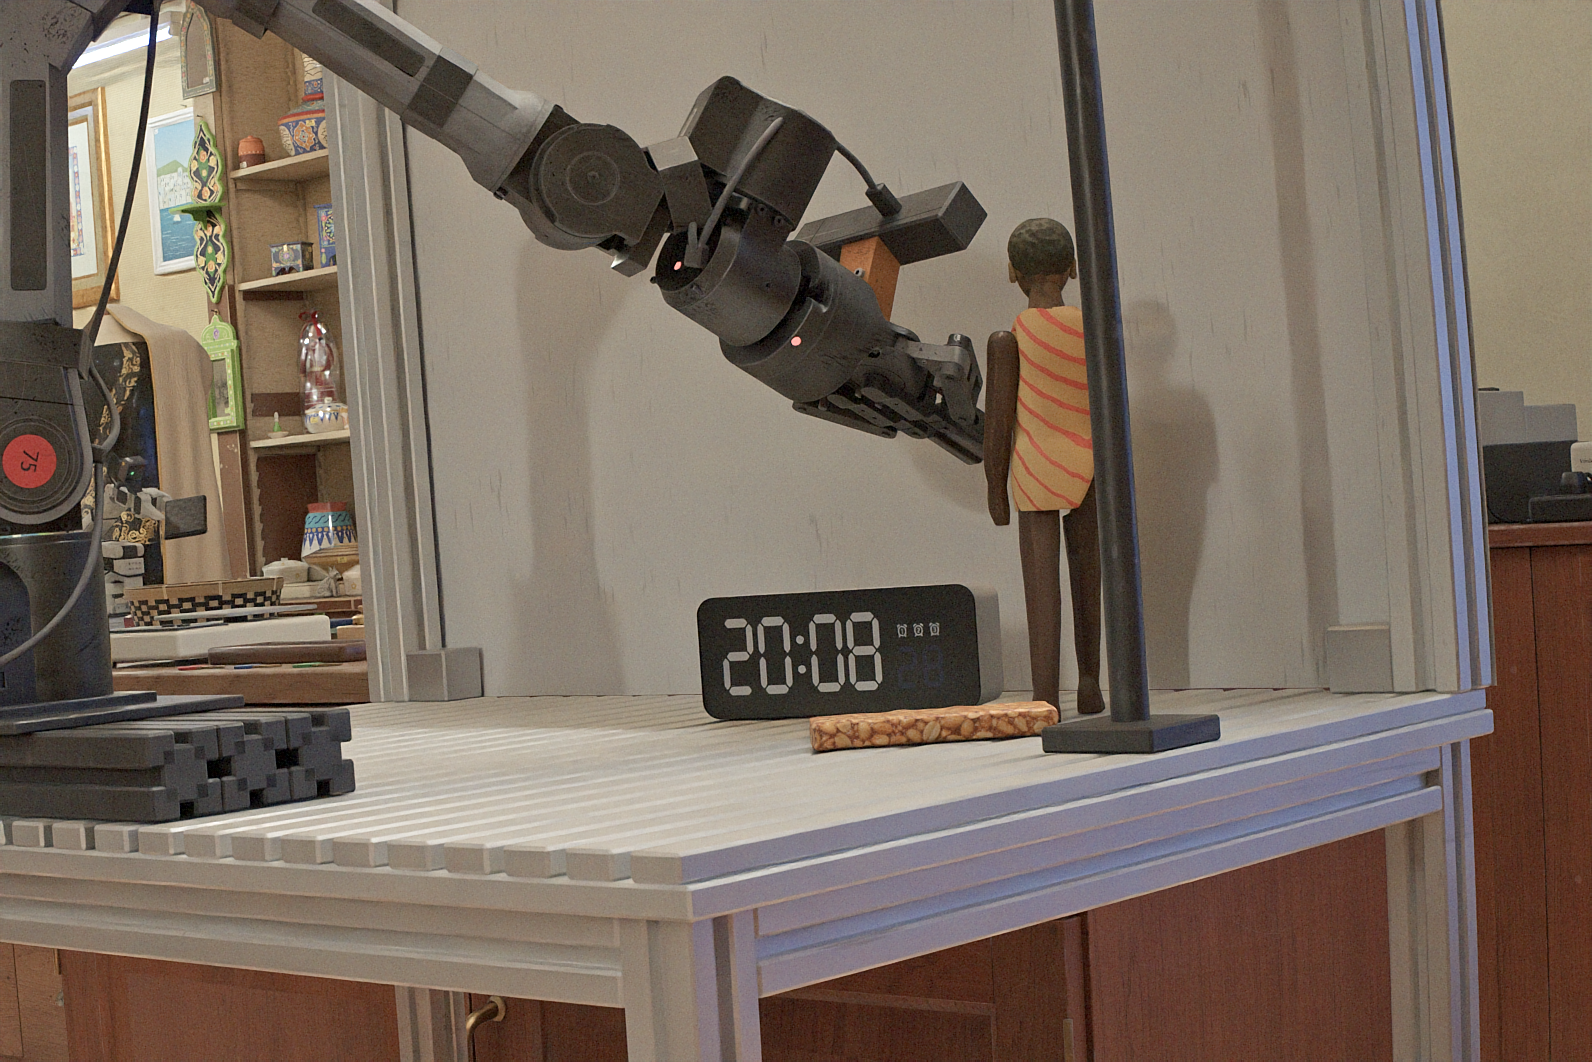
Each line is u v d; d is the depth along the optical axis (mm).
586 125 1372
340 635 2819
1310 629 1485
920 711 1349
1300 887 1953
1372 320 1393
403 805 1227
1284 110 1465
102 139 8851
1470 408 1391
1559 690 3393
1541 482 3641
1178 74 1517
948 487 1663
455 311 1967
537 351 1915
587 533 1891
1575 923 3399
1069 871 1163
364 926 1123
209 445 7404
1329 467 1469
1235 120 1491
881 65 1667
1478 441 1400
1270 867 1925
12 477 1333
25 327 1331
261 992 2405
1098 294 1218
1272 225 1479
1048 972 1777
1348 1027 2000
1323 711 1349
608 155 1365
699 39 1779
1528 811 3440
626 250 1398
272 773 1270
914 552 1684
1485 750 3490
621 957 1028
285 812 1242
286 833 1156
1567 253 5247
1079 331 1398
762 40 1739
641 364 1840
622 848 1008
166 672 2444
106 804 1251
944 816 1081
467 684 1965
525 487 1936
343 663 2353
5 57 1343
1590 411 5245
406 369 1986
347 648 2368
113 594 5315
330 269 7654
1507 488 3568
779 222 1389
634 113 1825
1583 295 5230
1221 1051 1881
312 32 1361
